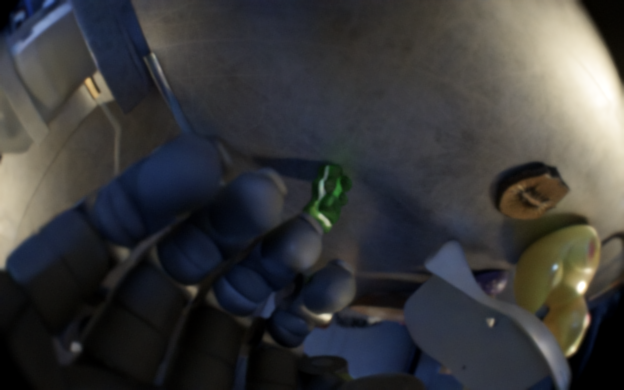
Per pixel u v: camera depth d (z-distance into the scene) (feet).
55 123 0.558
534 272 0.212
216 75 0.253
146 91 0.613
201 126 0.355
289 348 0.195
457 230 0.346
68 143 0.682
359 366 1.831
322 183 0.307
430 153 0.242
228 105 0.294
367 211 0.400
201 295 0.182
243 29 0.188
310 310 0.199
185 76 0.266
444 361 0.408
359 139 0.270
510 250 0.325
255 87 0.254
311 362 0.201
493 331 0.283
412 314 0.561
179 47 0.222
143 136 1.225
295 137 0.307
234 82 0.256
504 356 0.221
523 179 0.178
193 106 0.317
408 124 0.223
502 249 0.334
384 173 0.304
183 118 0.346
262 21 0.176
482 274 0.438
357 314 1.321
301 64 0.210
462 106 0.174
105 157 0.963
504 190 0.210
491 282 0.403
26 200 0.428
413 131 0.228
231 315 0.184
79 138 0.750
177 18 0.183
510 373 0.172
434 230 0.373
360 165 0.309
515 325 0.223
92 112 0.792
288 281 0.205
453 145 0.217
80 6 0.202
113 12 0.334
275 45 0.198
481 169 0.221
